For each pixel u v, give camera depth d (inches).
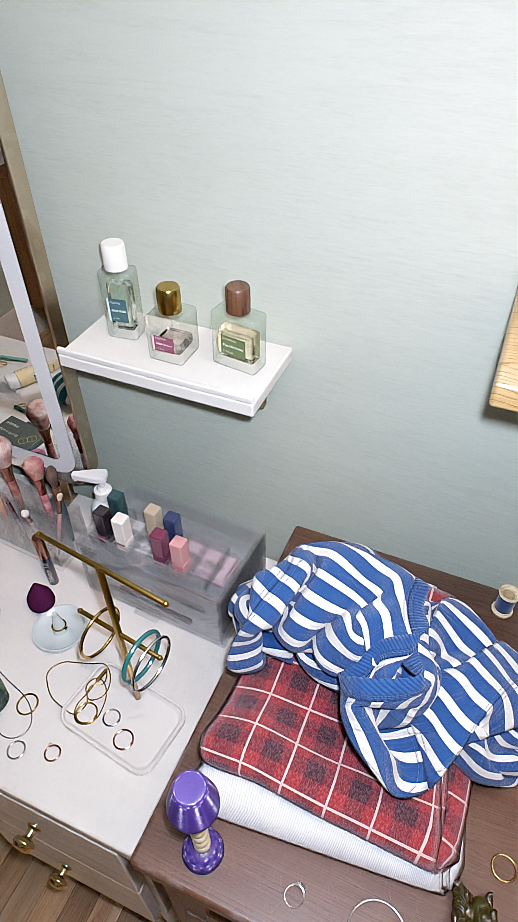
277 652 26.10
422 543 34.60
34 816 31.23
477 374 26.47
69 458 38.50
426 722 22.98
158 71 23.54
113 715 32.18
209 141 24.52
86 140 26.65
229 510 39.75
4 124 25.22
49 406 35.81
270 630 26.58
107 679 33.62
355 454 32.26
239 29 21.51
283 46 21.31
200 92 23.42
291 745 24.25
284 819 23.63
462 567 34.57
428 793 23.40
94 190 28.13
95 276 31.44
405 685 21.02
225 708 25.78
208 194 26.02
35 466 36.30
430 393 28.02
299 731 24.95
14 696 33.19
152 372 27.30
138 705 32.57
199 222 27.05
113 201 28.11
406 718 21.84
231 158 24.61
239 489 37.96
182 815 19.55
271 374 27.69
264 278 27.58
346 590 24.04
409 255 24.29
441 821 22.57
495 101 19.91
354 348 28.08
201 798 19.47
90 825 28.69
